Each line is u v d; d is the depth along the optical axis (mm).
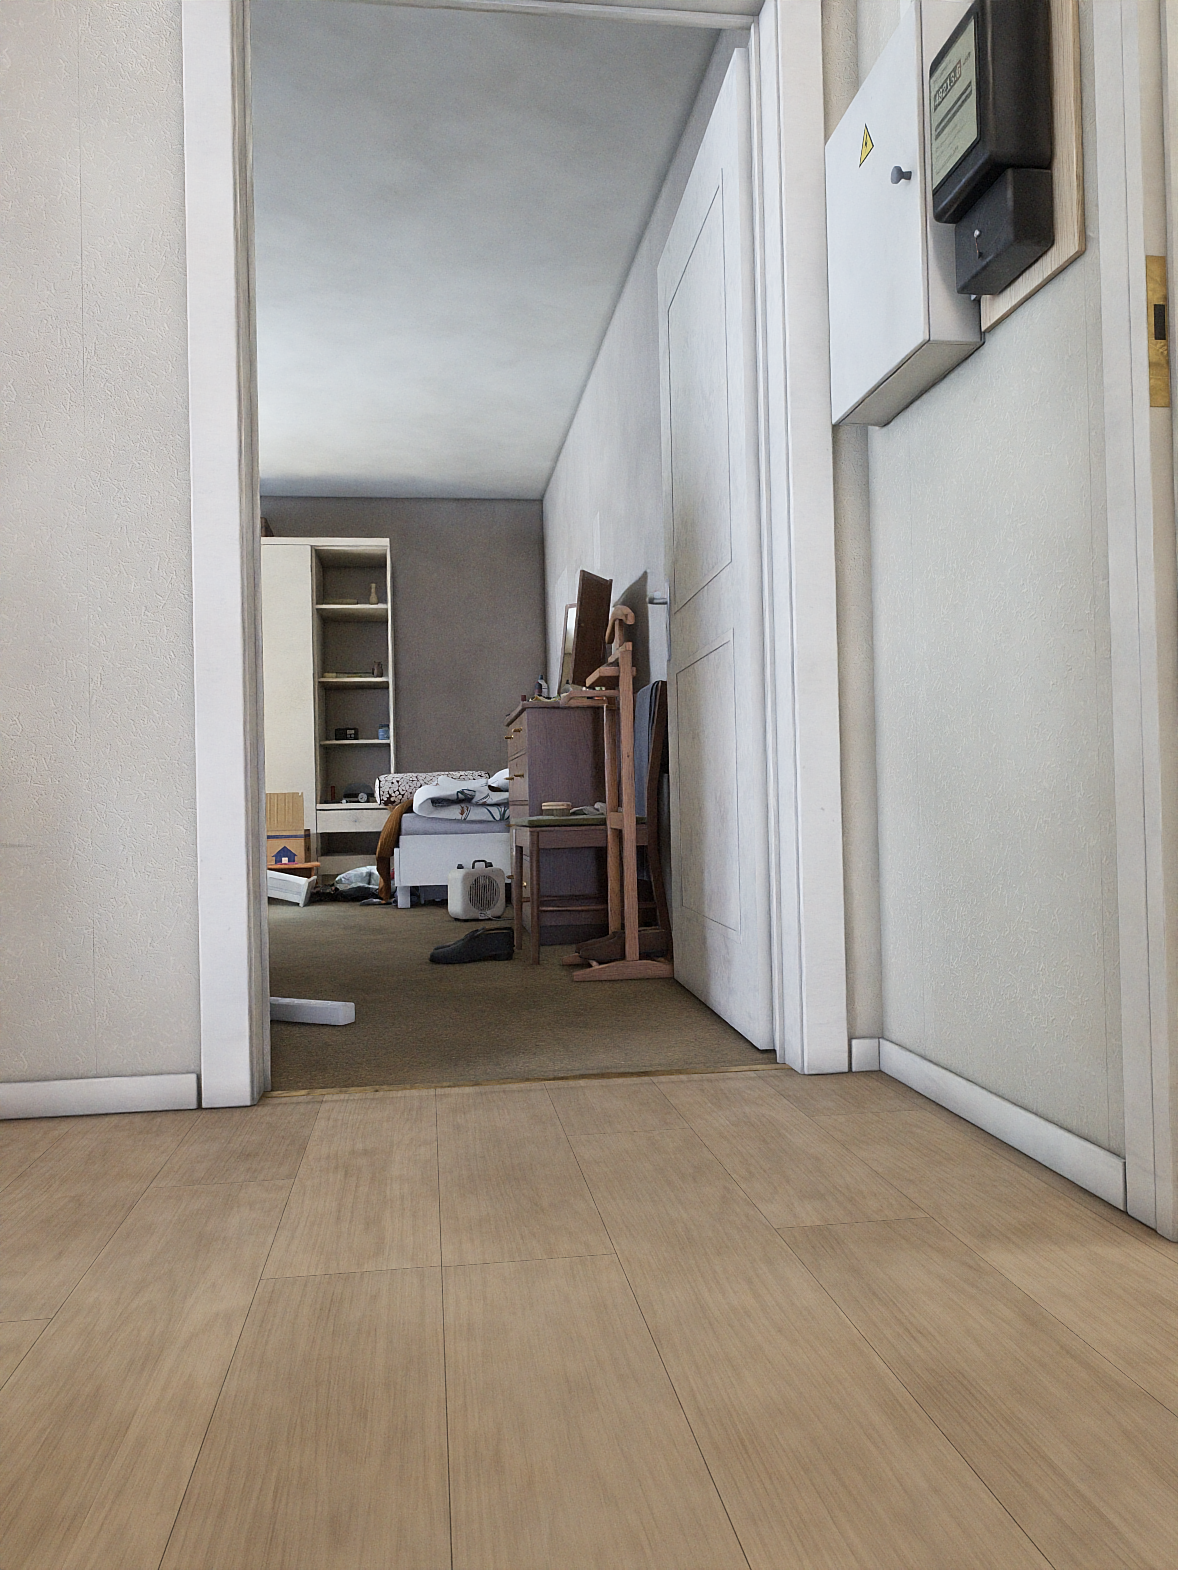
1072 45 1437
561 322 4947
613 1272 1238
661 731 3694
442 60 3189
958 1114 1806
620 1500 834
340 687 7512
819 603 2111
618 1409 959
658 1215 1405
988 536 1696
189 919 1968
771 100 2155
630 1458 887
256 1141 1757
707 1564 762
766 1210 1414
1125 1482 842
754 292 2303
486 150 3633
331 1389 1003
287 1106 1960
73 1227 1410
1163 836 1290
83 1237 1376
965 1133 1715
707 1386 993
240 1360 1059
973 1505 819
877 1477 855
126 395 1967
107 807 1953
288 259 4323
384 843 5611
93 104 1967
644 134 3565
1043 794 1560
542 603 7817
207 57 1980
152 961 1959
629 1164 1605
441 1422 945
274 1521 819
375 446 6590
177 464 1977
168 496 1974
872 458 2124
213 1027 1957
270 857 6569
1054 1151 1529
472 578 7757
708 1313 1134
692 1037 2452
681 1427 929
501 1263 1269
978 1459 875
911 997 2002
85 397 1958
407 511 7706
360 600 7627
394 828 5632
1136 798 1333
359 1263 1278
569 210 4012
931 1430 917
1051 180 1483
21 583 1940
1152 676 1299
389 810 7018
